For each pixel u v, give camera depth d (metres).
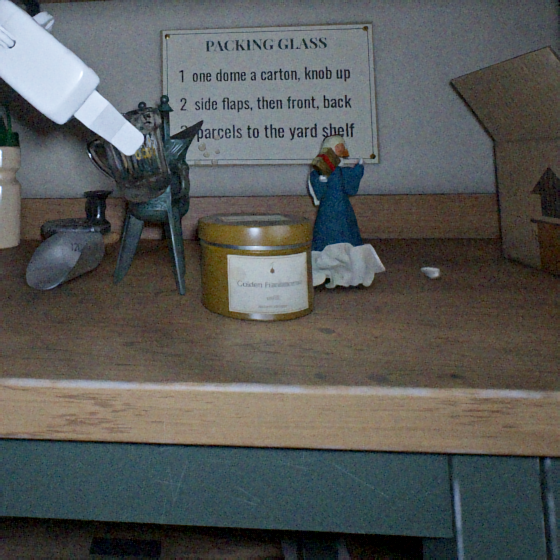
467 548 0.277
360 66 0.786
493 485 0.278
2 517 0.648
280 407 0.269
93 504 0.302
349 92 0.784
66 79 0.248
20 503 0.306
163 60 0.816
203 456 0.298
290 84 0.793
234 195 0.792
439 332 0.348
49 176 0.823
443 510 0.284
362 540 0.625
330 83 0.788
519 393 0.259
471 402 0.260
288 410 0.268
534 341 0.328
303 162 0.781
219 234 0.398
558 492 0.279
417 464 0.287
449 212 0.740
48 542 0.604
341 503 0.289
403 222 0.745
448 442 0.259
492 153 0.761
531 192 0.535
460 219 0.738
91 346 0.333
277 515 0.292
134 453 0.302
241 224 0.398
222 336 0.348
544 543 0.274
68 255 0.578
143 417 0.275
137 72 0.824
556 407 0.256
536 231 0.529
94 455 0.304
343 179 0.638
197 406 0.273
